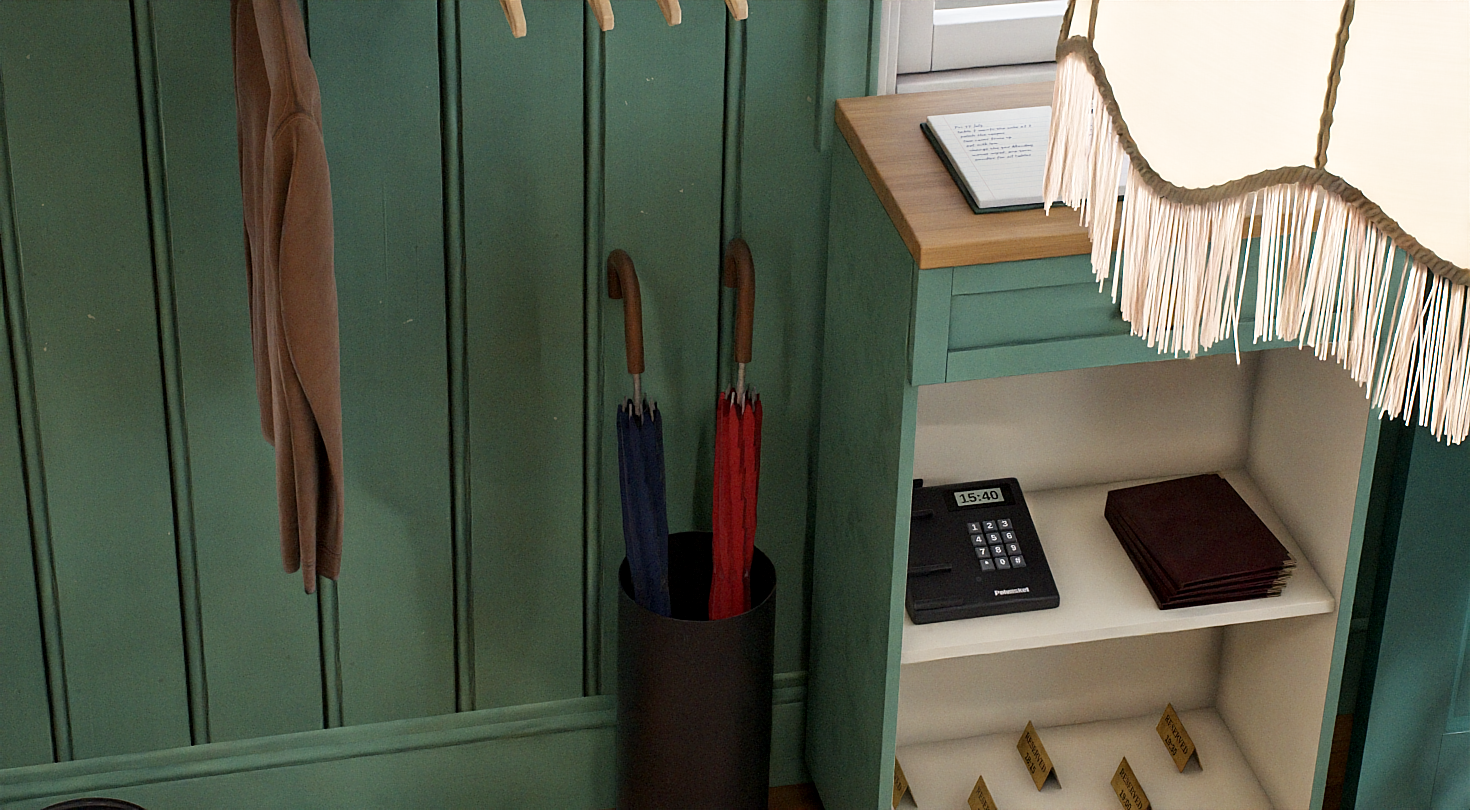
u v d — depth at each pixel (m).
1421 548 4.025
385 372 3.980
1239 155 1.605
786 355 4.105
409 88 3.785
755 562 4.108
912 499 4.049
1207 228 1.630
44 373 3.871
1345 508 3.945
